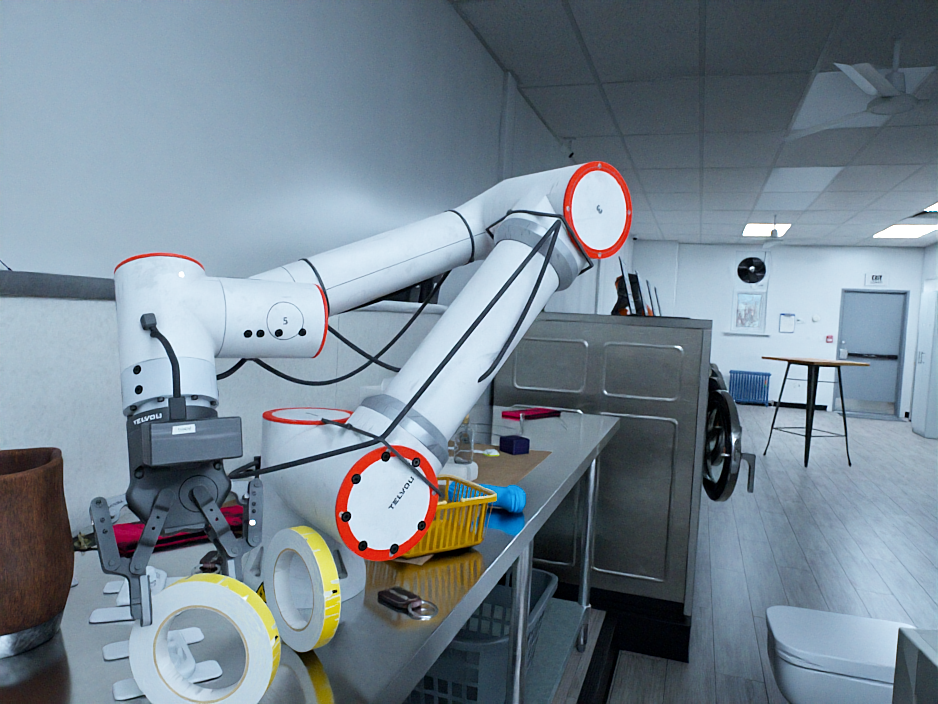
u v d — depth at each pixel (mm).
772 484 5923
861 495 5686
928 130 4823
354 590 823
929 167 5873
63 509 695
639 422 2763
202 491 581
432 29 3034
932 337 9022
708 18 3242
